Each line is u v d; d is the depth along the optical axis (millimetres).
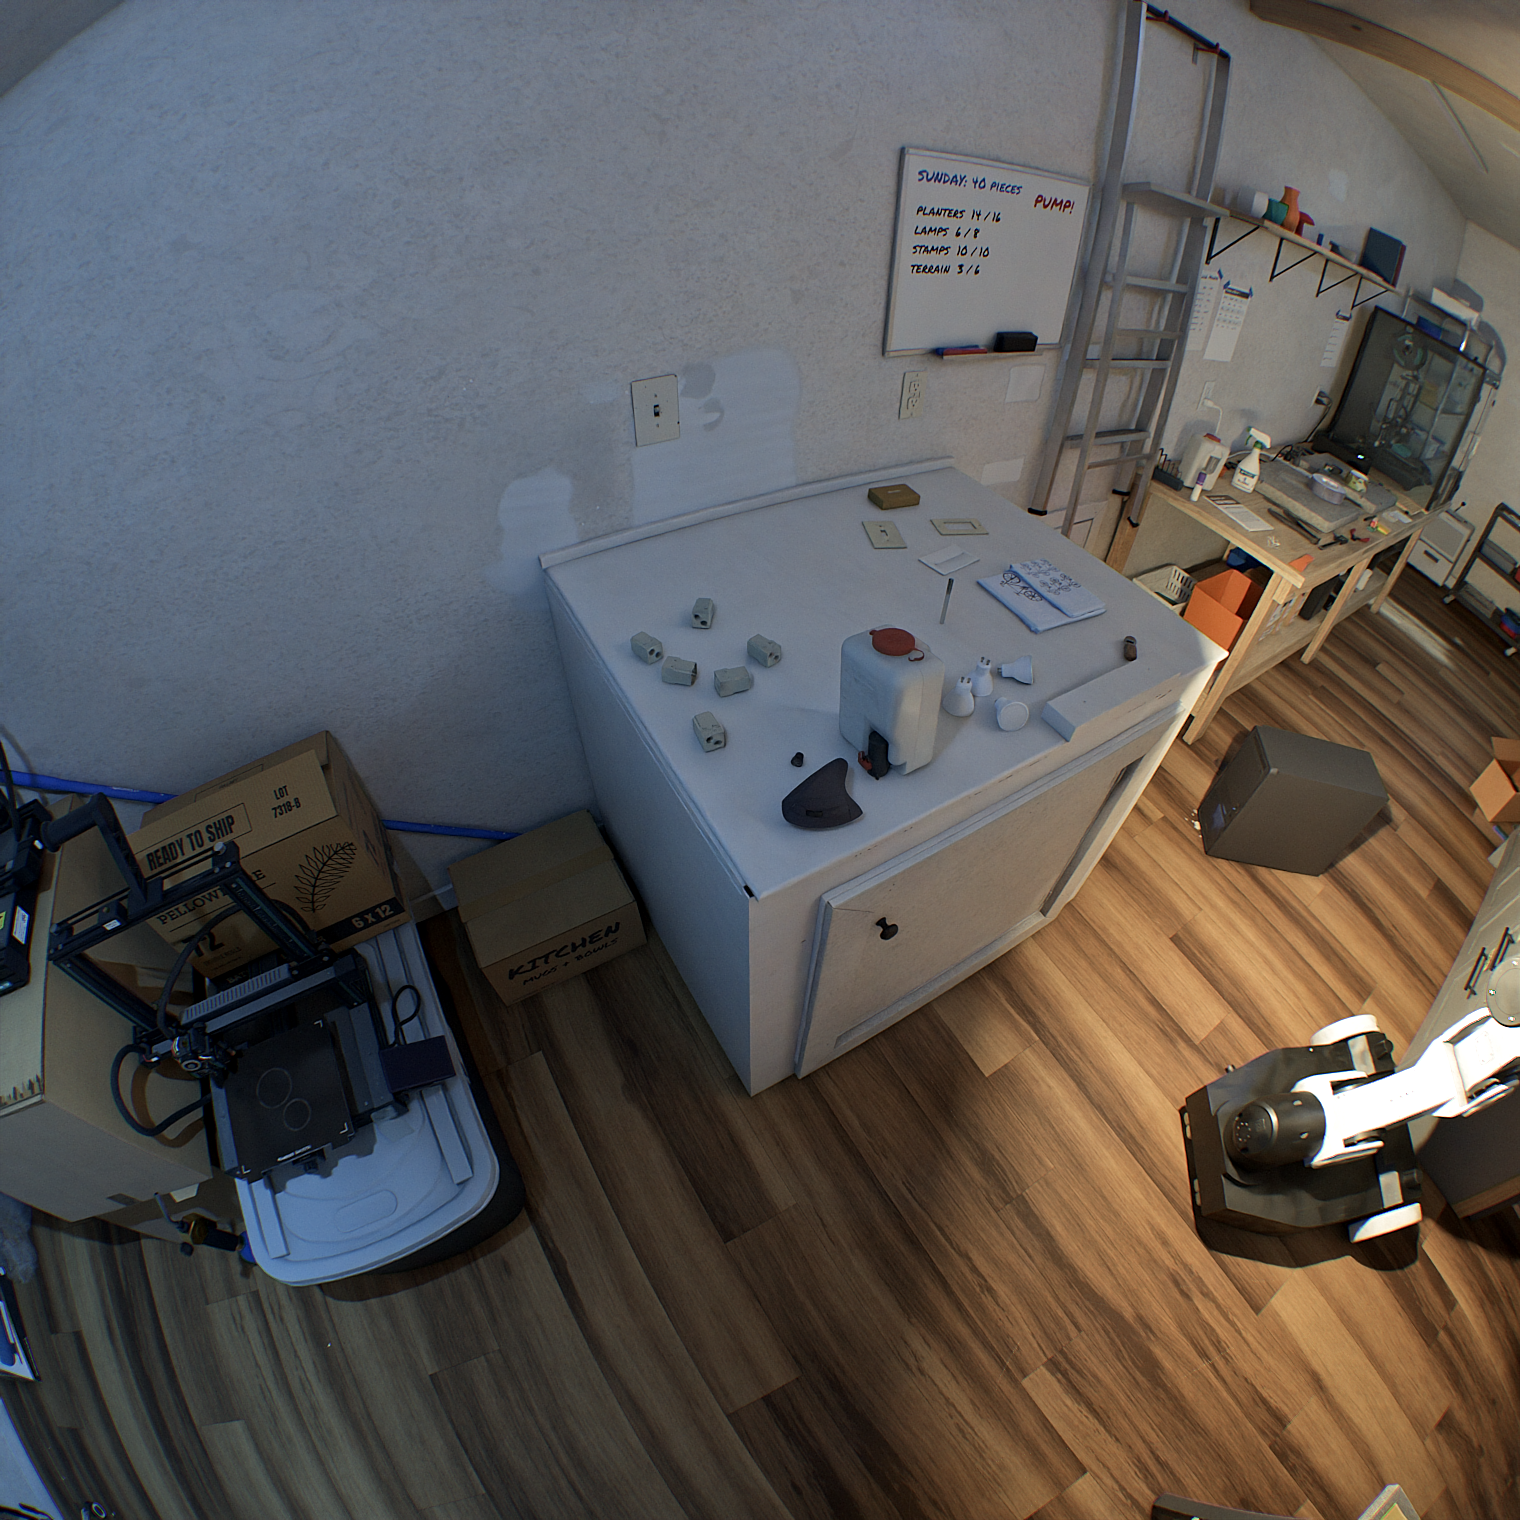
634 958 1742
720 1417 1048
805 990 1171
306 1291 1120
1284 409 2326
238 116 487
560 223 868
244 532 928
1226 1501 790
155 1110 872
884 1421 1042
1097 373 1536
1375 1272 1097
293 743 1204
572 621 1199
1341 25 611
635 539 1349
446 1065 1073
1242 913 1835
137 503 783
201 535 885
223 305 681
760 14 714
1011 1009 1660
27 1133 610
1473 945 1470
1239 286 1673
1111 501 2137
